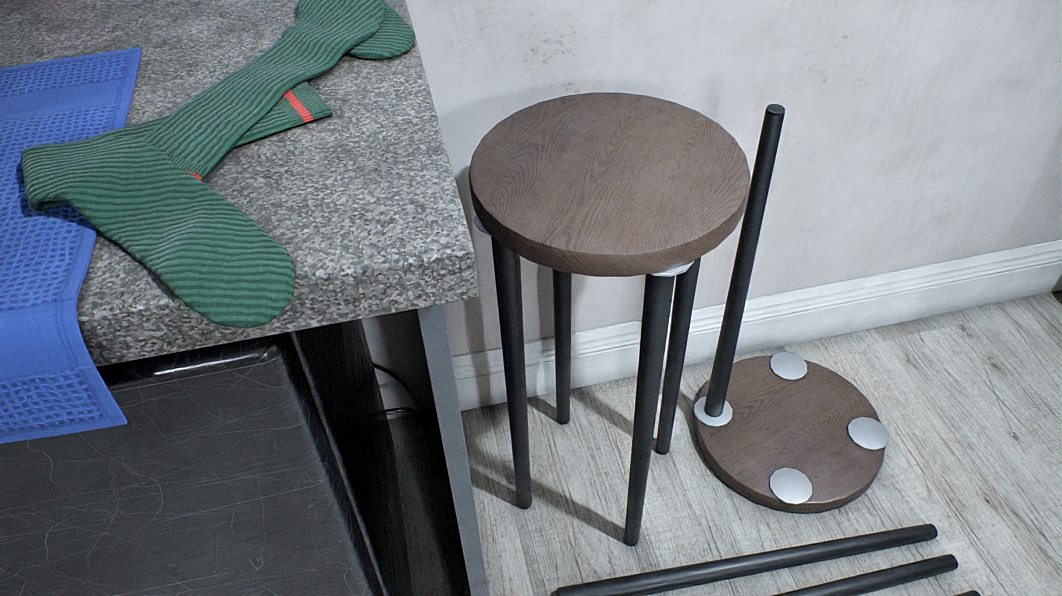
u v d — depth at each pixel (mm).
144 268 445
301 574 678
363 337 1175
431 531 1333
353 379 915
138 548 601
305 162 514
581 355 1483
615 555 1293
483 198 894
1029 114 1342
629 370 1545
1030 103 1326
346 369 859
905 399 1502
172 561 622
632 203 880
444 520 1347
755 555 1258
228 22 662
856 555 1282
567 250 830
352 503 736
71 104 569
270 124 538
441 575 1277
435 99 1069
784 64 1160
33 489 530
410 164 509
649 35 1078
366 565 722
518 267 973
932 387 1520
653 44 1088
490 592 1254
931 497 1353
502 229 865
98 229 463
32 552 575
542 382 1509
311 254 449
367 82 585
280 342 507
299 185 496
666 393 1308
